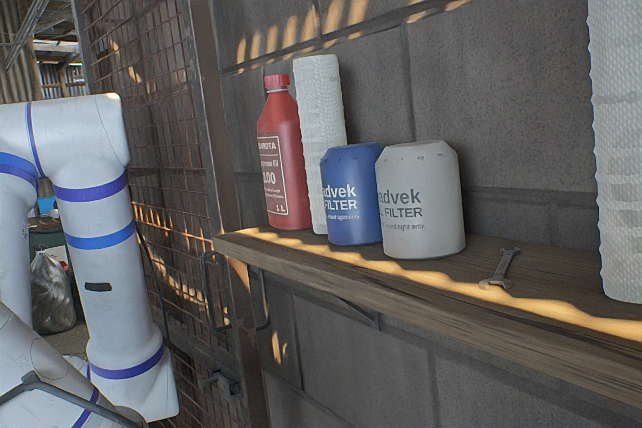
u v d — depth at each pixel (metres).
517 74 0.708
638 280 0.485
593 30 0.482
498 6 0.715
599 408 0.700
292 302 1.356
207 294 1.217
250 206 1.451
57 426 0.556
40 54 11.538
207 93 1.166
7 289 0.937
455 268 0.654
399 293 0.591
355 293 0.654
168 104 1.854
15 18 6.814
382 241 0.819
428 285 0.605
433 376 0.960
